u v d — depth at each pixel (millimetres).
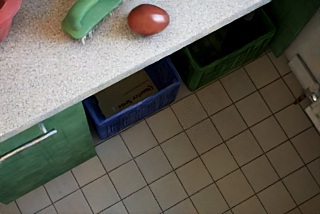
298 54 1883
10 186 1470
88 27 974
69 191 1818
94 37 1008
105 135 1808
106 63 995
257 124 1912
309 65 1853
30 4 1018
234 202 1836
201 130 1896
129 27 985
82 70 989
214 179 1853
